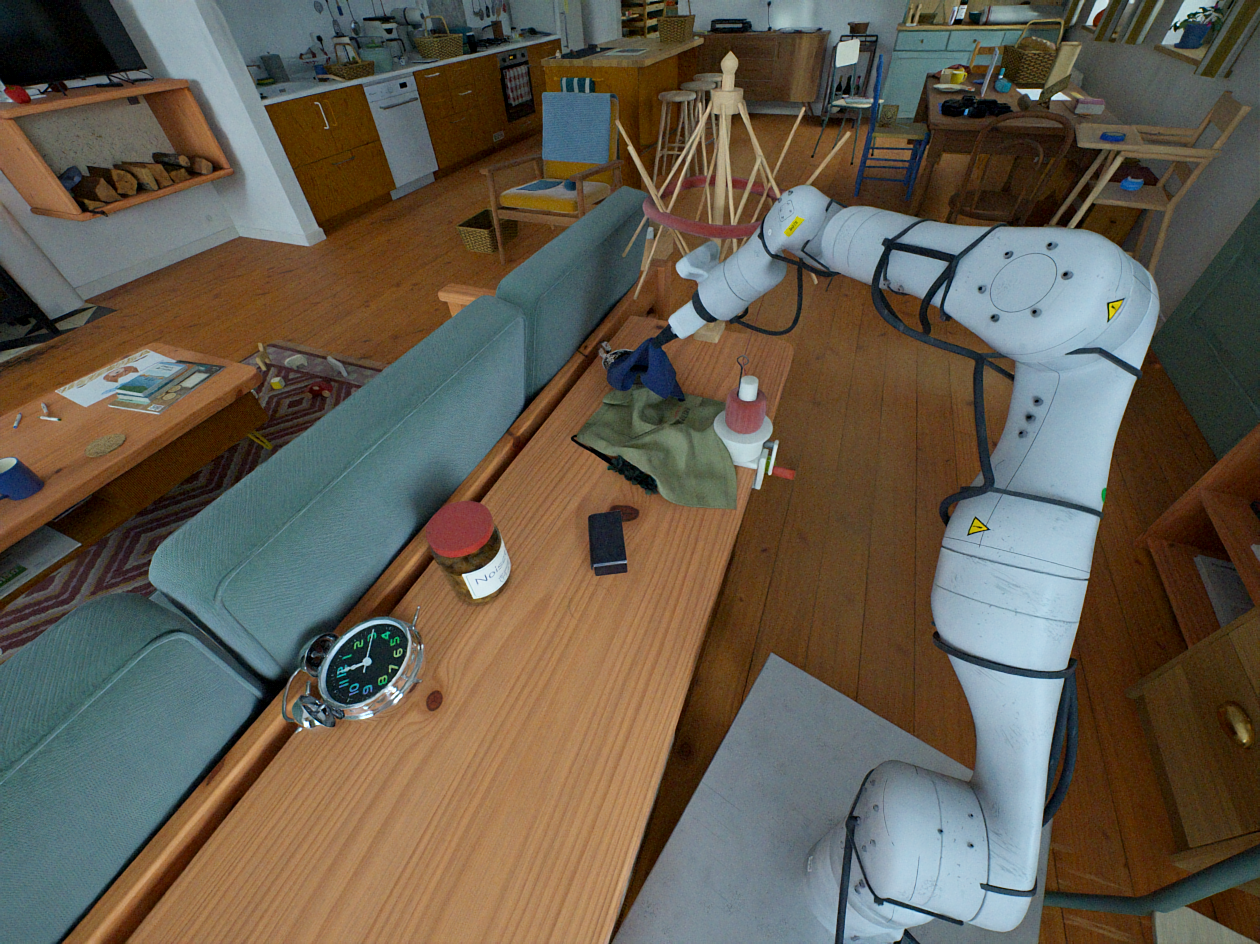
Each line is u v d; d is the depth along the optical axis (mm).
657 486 788
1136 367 364
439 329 772
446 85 4643
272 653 598
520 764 538
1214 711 1070
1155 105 3098
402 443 663
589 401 988
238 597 509
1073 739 382
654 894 600
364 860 484
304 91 3514
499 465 889
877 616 1510
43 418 1628
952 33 5181
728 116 857
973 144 2840
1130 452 1964
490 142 5351
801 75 5890
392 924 450
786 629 1490
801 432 2111
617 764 535
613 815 503
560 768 534
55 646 420
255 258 3653
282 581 548
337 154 3845
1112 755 1230
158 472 1619
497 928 446
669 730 558
